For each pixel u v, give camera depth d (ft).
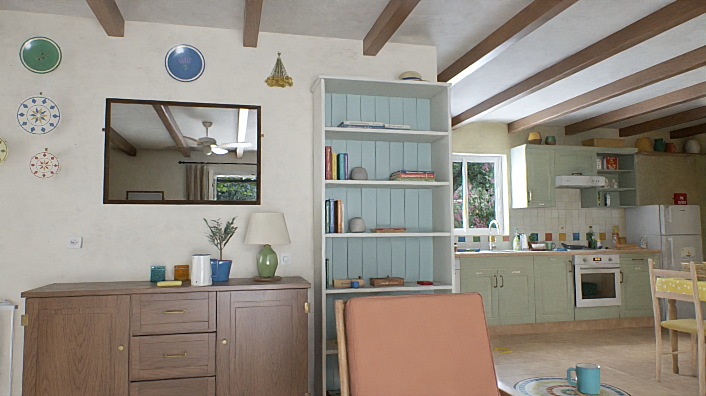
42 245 9.650
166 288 8.655
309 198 10.934
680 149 22.501
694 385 11.954
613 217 21.380
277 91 10.941
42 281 9.605
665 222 19.480
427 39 11.467
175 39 10.515
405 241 11.303
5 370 9.354
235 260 10.473
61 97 9.920
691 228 19.749
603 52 11.493
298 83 11.064
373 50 11.161
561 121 20.225
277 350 9.071
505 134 20.484
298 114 11.014
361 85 10.581
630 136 21.918
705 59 11.948
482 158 20.601
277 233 9.605
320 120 10.142
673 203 22.195
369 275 11.049
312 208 10.934
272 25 10.622
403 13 9.280
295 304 9.218
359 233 10.075
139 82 10.284
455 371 5.533
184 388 8.668
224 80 10.691
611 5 9.808
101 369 8.377
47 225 9.696
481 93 16.009
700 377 11.171
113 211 9.990
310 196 10.943
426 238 11.426
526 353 15.201
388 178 11.317
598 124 19.204
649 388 11.756
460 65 12.663
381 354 5.420
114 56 10.208
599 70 13.798
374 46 10.920
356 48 11.441
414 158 11.500
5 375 9.348
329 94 11.137
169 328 8.664
